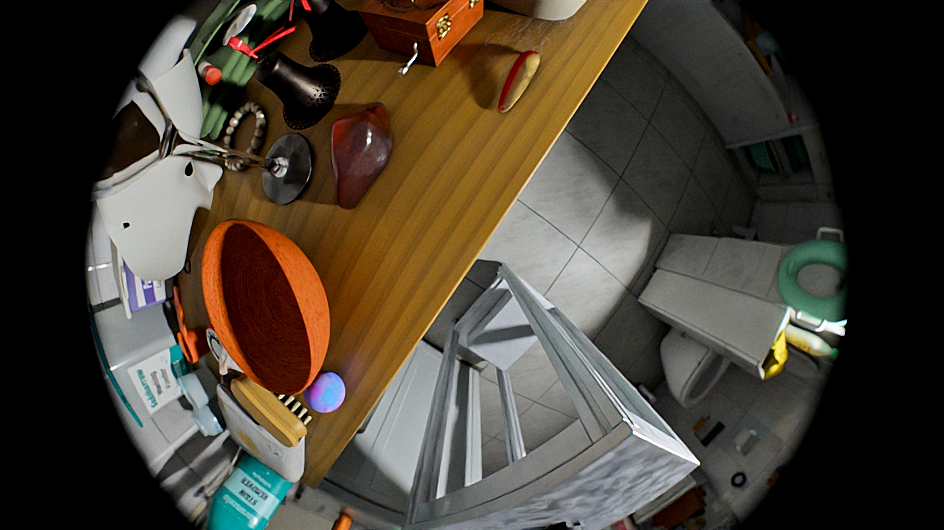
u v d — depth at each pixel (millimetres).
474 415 774
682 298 707
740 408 480
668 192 896
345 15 85
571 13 83
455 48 106
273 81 75
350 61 108
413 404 669
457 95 113
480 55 106
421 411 659
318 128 117
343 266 134
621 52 755
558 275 1002
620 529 417
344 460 357
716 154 816
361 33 102
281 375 108
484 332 794
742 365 368
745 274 435
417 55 102
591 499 141
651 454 126
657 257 964
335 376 140
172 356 132
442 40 91
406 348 143
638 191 908
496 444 1229
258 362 107
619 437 123
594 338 1056
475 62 108
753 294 378
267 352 117
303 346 126
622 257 973
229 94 95
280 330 129
